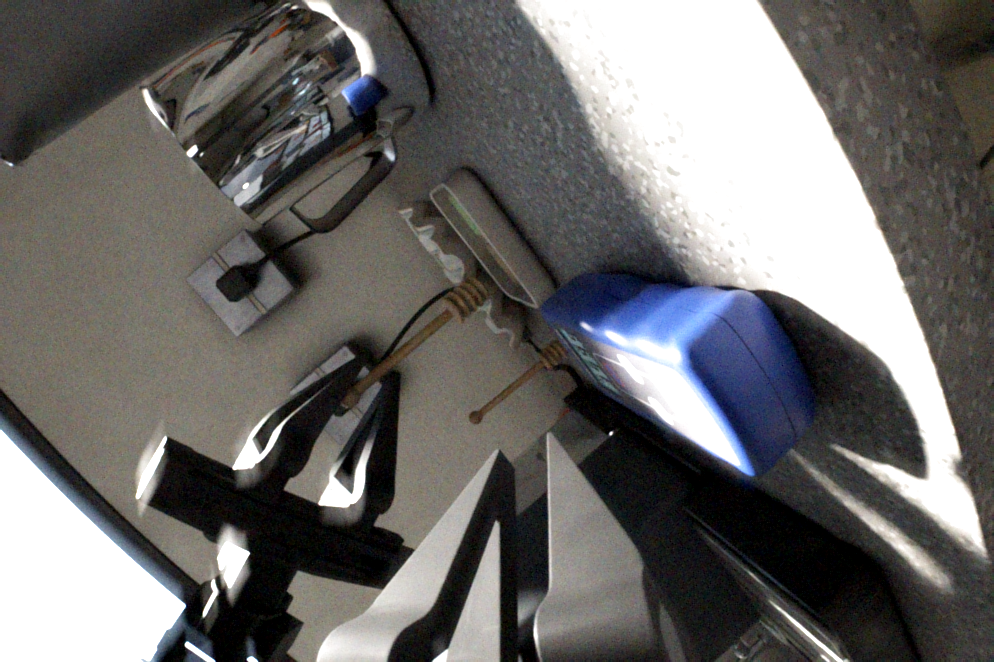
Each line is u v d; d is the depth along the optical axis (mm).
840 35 72
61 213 560
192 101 182
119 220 581
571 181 179
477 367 720
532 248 294
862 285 92
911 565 148
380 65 197
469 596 122
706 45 83
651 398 165
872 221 79
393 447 259
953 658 163
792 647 342
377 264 669
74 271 574
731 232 120
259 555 206
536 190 217
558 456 125
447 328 702
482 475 135
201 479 203
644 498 293
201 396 636
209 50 181
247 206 209
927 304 84
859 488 149
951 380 89
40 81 217
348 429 641
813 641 203
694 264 147
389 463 256
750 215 109
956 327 88
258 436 248
